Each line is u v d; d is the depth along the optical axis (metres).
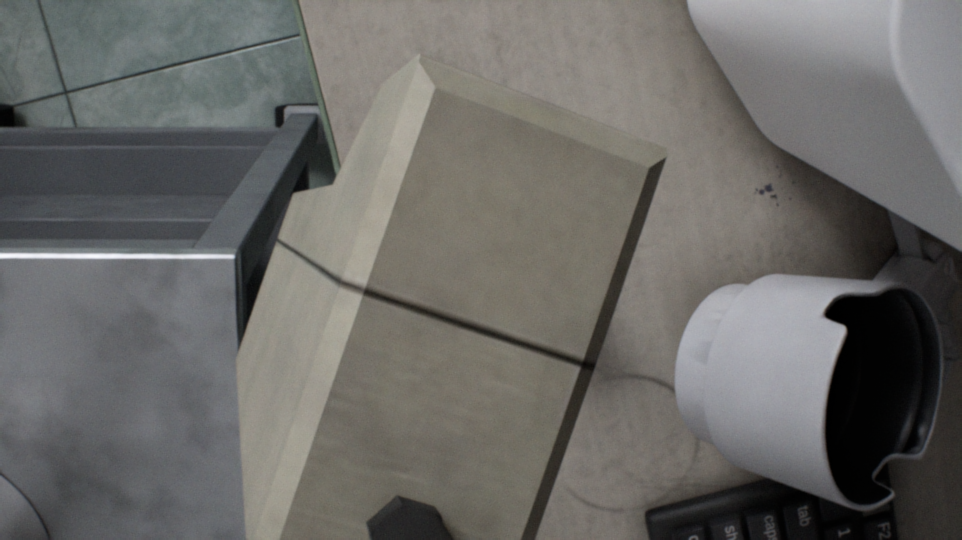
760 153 0.543
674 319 0.562
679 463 0.583
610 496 0.586
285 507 0.185
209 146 1.060
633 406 0.573
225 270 0.642
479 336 0.189
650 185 0.196
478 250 0.188
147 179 1.061
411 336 0.187
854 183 0.412
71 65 1.242
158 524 0.681
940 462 0.592
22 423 0.659
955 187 0.299
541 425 0.192
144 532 0.682
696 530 0.574
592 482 0.583
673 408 0.575
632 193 0.193
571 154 0.191
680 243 0.552
